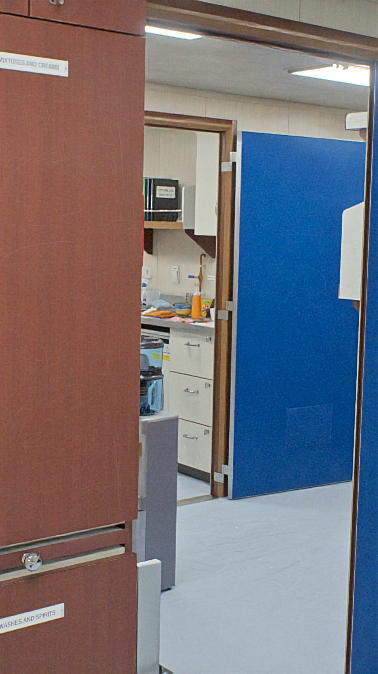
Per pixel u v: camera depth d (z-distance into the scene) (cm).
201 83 483.6
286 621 370.8
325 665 333.7
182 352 574.6
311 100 537.6
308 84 478.9
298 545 460.8
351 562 316.3
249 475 538.3
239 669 329.3
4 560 171.1
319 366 557.2
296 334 545.7
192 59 415.2
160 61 421.9
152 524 389.5
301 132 551.9
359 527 307.1
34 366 170.5
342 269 342.8
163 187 647.1
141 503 384.3
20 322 167.9
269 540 467.3
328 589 404.9
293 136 530.0
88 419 178.6
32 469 172.3
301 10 271.4
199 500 532.4
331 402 565.0
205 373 558.7
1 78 161.1
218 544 459.8
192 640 351.8
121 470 184.4
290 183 532.3
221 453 537.9
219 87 496.0
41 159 167.2
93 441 179.8
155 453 386.9
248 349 528.8
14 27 161.6
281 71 441.4
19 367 168.6
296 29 269.0
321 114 560.3
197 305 603.8
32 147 165.9
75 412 176.7
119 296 180.1
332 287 556.2
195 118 502.3
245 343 527.3
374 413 299.8
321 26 274.9
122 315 181.0
